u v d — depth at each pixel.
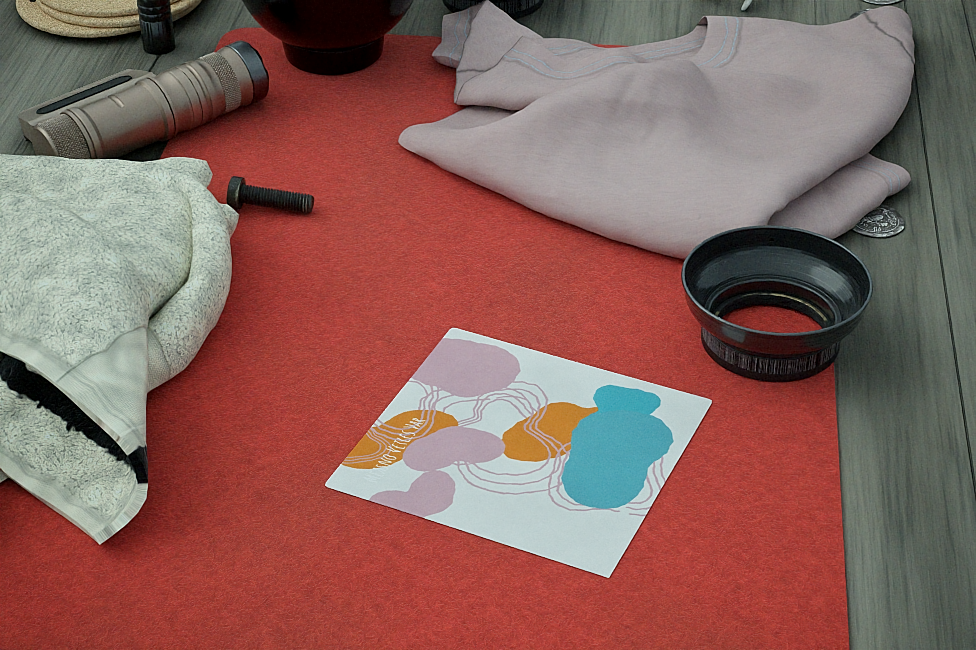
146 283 0.748
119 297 0.716
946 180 0.887
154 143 0.923
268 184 0.887
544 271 0.825
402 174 0.893
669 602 0.656
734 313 0.797
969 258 0.833
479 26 0.981
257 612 0.654
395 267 0.828
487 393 0.753
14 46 1.009
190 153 0.911
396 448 0.725
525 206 0.869
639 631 0.644
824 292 0.785
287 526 0.690
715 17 1.001
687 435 0.730
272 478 0.712
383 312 0.800
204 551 0.679
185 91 0.907
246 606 0.656
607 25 1.023
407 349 0.778
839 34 0.998
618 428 0.734
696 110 0.894
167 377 0.749
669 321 0.793
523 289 0.813
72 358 0.689
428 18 1.032
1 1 1.053
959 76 0.971
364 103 0.950
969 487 0.707
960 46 0.998
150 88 0.901
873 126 0.891
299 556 0.677
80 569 0.672
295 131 0.927
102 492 0.695
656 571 0.668
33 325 0.706
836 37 0.996
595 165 0.856
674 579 0.665
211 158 0.907
